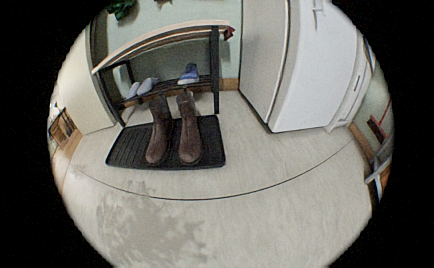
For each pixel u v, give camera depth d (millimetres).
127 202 164
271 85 285
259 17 178
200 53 491
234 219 178
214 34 219
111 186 180
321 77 166
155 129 292
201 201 212
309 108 258
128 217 129
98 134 375
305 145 332
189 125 304
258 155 312
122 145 322
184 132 297
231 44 465
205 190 234
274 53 214
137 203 175
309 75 168
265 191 226
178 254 91
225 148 335
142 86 356
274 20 132
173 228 148
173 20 272
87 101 215
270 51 228
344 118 345
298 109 257
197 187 240
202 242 130
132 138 356
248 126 415
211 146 337
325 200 153
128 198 175
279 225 148
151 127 409
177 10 218
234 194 227
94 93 222
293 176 246
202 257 95
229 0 200
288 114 269
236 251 110
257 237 135
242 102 568
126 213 136
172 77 576
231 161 299
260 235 137
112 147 292
